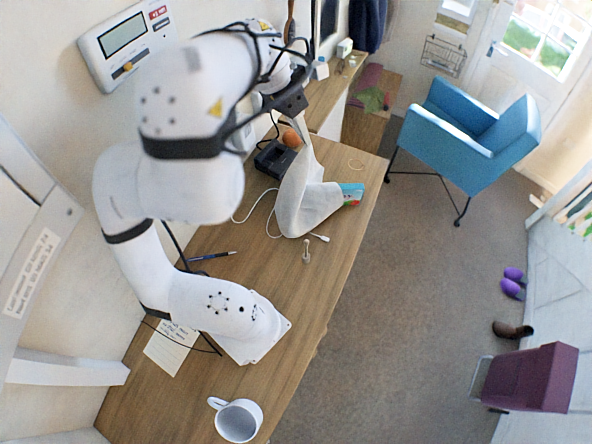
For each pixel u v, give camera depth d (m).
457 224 1.649
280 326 0.555
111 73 0.256
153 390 0.465
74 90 0.232
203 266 0.633
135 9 0.230
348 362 1.277
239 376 0.501
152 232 0.304
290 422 1.104
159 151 0.166
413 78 1.890
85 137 0.283
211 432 0.426
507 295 1.404
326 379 1.232
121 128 0.344
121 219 0.234
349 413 1.124
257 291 0.603
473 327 1.323
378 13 1.045
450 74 1.680
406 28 1.548
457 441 0.946
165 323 0.553
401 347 1.304
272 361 0.521
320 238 0.672
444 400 1.109
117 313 0.461
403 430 1.042
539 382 0.627
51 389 0.268
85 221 0.332
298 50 0.814
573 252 1.003
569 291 0.933
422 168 1.950
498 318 1.331
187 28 0.365
